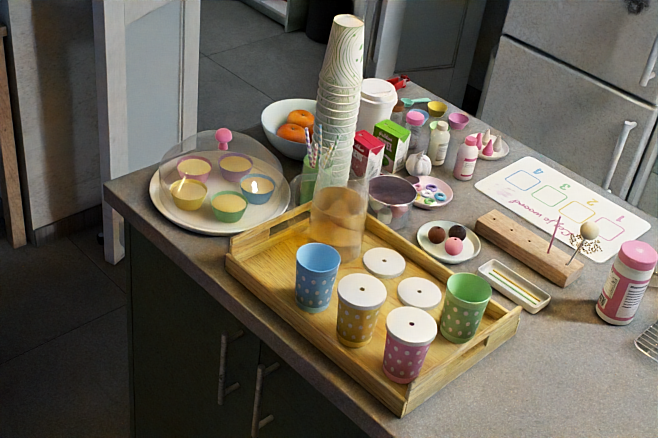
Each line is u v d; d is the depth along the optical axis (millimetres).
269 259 1449
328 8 4169
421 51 3578
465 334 1323
